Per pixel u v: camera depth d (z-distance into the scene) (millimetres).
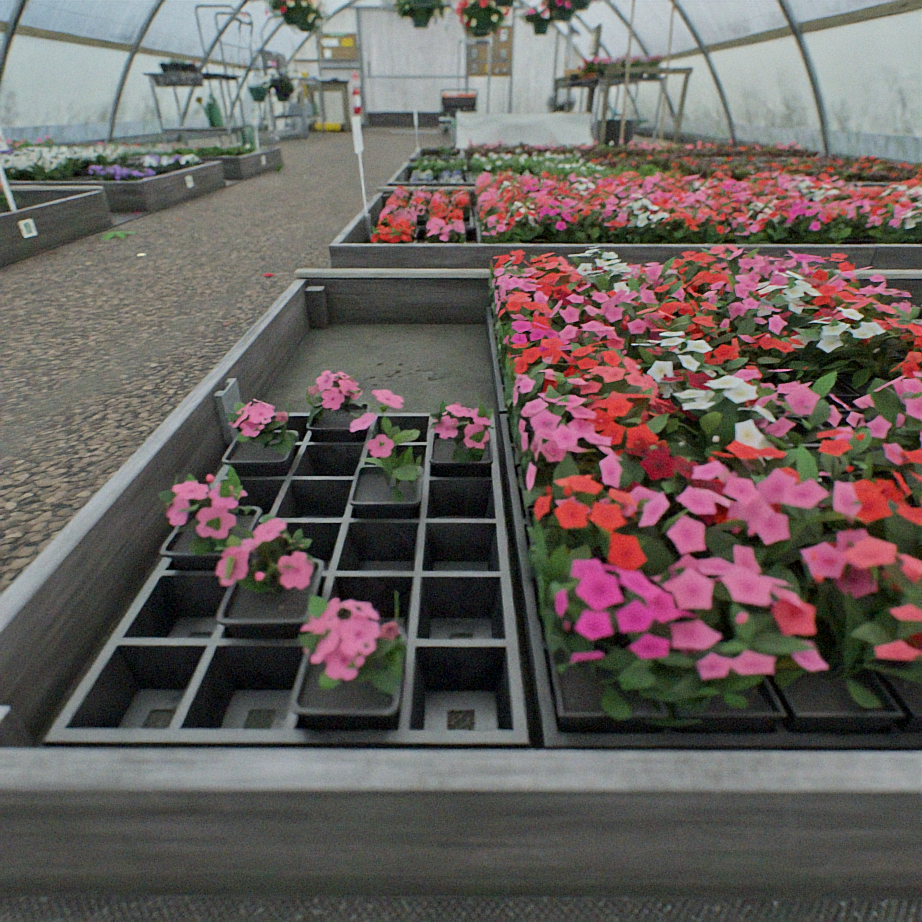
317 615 433
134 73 6543
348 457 785
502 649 491
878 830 362
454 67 11254
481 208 1841
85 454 945
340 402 762
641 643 372
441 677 503
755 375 683
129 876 399
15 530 777
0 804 349
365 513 642
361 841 372
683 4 5920
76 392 1147
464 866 390
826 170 3131
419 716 467
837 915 405
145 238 2449
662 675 407
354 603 429
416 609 525
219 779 343
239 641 494
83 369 1246
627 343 960
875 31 3759
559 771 347
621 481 543
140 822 360
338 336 1290
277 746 418
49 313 1577
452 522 634
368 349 1222
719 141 7106
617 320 908
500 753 357
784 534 442
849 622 415
